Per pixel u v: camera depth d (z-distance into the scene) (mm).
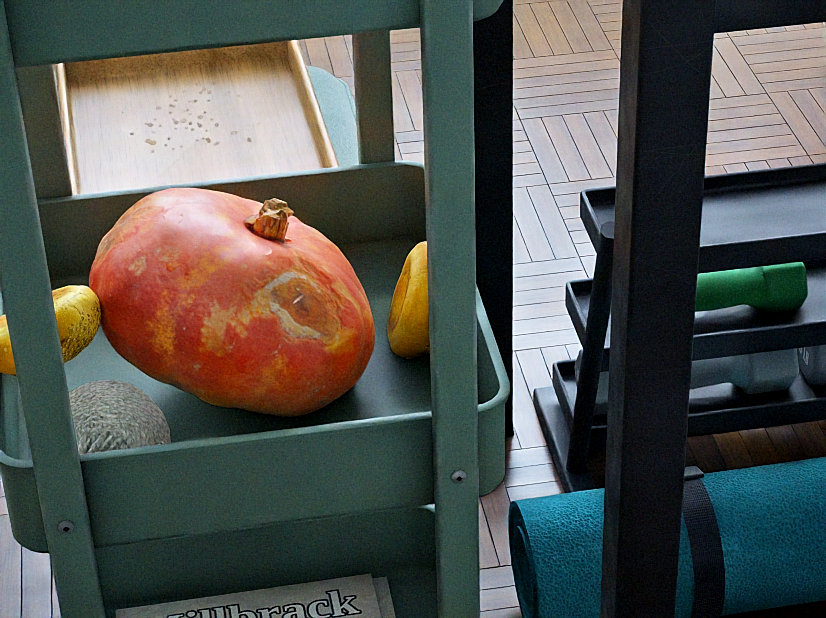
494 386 1119
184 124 1526
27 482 1059
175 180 1454
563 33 2456
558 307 1950
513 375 1857
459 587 1128
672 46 985
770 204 1563
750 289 1622
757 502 1523
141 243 1107
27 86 1233
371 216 1325
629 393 1111
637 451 1137
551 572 1489
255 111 1540
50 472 1031
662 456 1142
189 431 1176
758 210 1556
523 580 1568
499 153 1604
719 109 2278
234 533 1466
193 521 1093
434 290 1005
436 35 921
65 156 1267
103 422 1081
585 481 1692
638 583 1199
